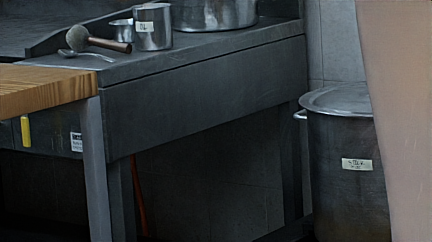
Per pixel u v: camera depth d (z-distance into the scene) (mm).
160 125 2776
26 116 2711
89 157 1845
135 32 2818
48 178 3915
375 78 802
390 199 808
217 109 2932
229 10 3015
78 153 2705
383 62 791
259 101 3059
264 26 3072
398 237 799
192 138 3522
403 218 789
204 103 2892
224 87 2947
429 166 774
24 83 1766
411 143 783
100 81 2622
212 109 2917
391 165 798
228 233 3510
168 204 3627
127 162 2716
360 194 2576
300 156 3237
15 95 1711
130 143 2702
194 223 3580
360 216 2587
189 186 3564
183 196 3585
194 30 3031
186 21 3036
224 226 3514
